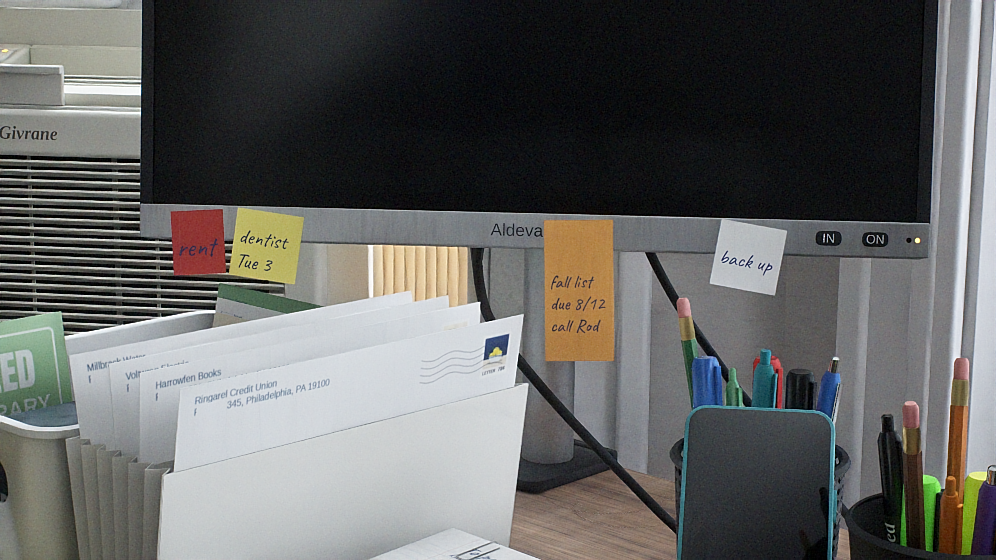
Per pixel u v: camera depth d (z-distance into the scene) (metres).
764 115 1.006
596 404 1.437
